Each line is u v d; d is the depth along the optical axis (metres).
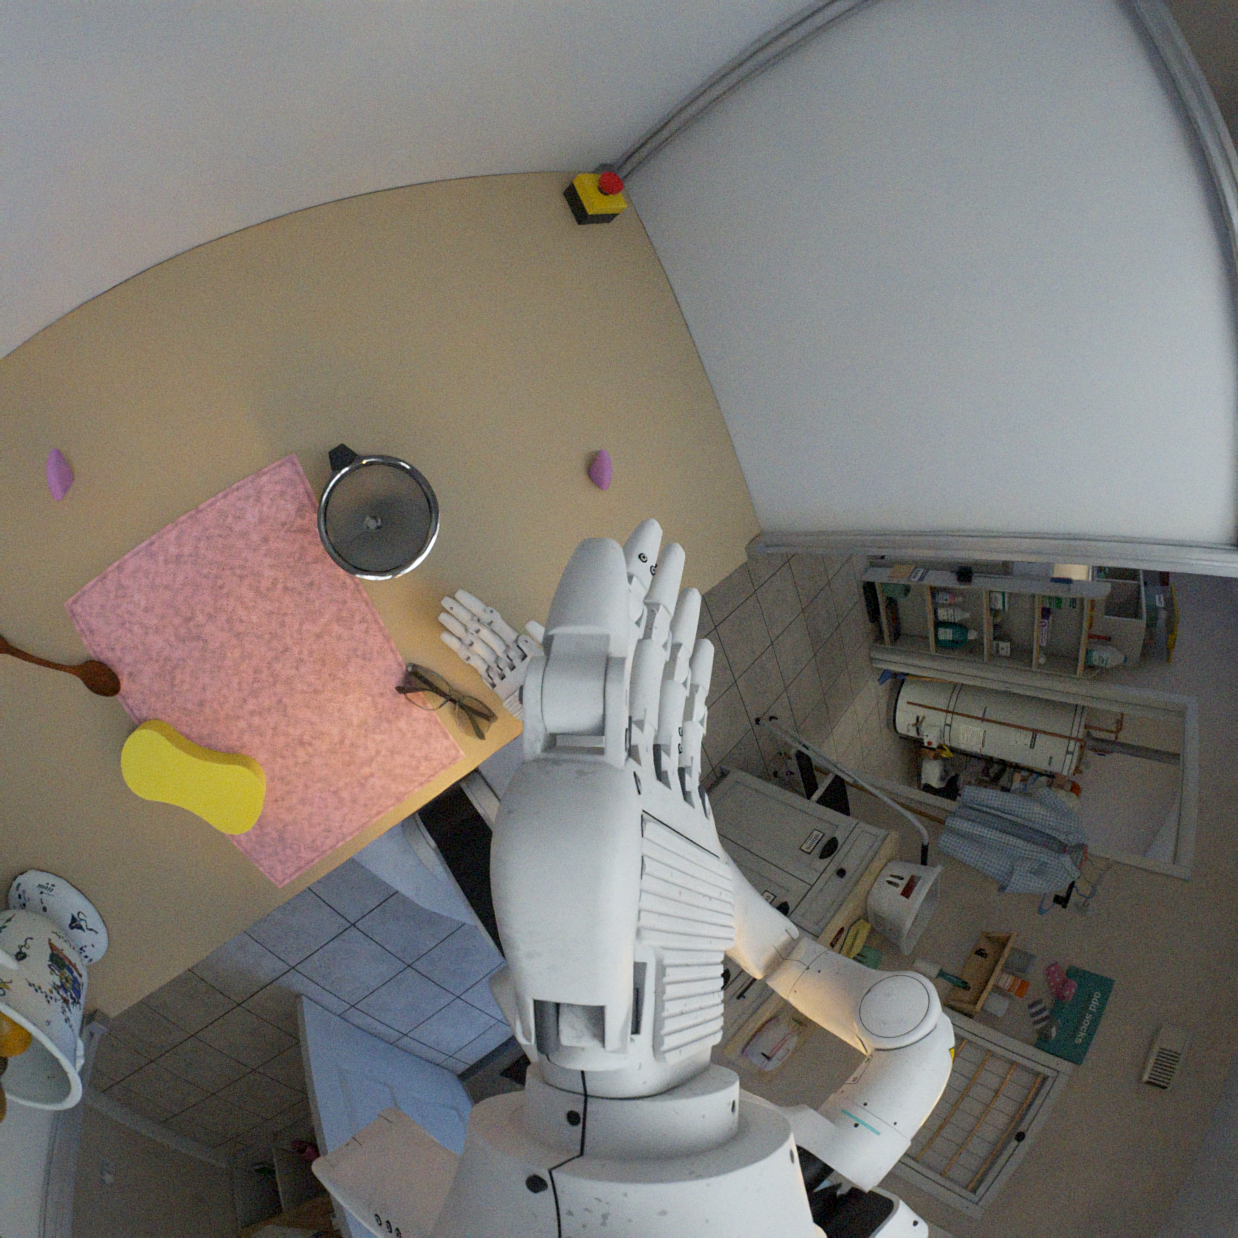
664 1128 0.059
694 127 0.472
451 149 0.400
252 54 0.130
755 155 0.451
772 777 2.358
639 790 0.064
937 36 0.192
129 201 0.180
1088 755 2.382
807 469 0.719
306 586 0.452
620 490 0.683
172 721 0.366
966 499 0.532
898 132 0.312
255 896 0.420
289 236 0.371
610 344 0.646
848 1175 0.186
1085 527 0.408
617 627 0.072
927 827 1.679
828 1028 0.387
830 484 0.700
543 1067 0.072
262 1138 0.840
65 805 0.276
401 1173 0.127
